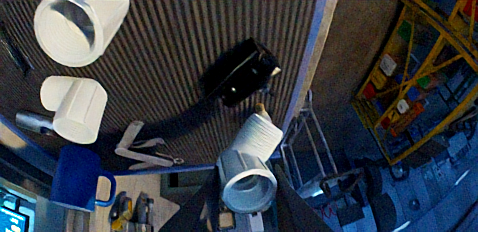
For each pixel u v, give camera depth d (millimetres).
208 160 326
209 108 204
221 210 1550
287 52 154
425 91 1015
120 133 219
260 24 129
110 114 186
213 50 143
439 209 4879
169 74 156
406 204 5561
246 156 133
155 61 142
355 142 3366
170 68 151
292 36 140
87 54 69
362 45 1343
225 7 115
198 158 313
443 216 4583
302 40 144
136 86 160
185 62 148
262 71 143
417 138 4837
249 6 116
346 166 3121
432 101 2552
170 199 1022
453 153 2640
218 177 143
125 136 215
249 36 137
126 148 237
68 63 67
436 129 830
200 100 191
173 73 156
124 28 112
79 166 215
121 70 142
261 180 142
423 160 1086
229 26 127
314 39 149
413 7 819
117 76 146
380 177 2741
